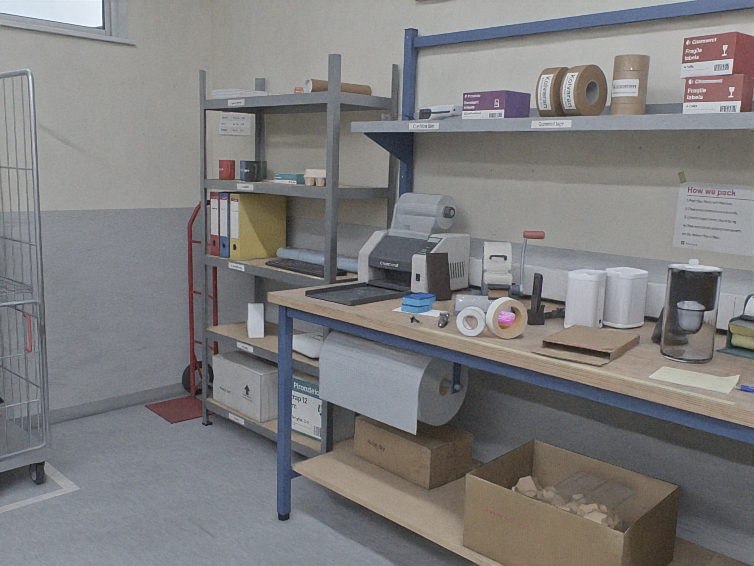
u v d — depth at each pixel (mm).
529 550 2044
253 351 3366
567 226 2578
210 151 4141
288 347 2667
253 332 3495
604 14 2358
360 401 2563
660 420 2403
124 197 3810
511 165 2720
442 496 2539
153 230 3955
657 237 2350
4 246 3082
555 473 2416
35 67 3405
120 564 2445
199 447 3453
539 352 1875
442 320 2162
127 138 3776
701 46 1973
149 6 3761
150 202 3919
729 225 2186
